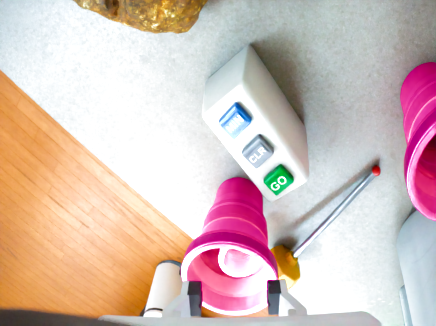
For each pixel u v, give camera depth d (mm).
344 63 290
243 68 257
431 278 300
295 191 368
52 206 1764
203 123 336
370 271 424
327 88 304
